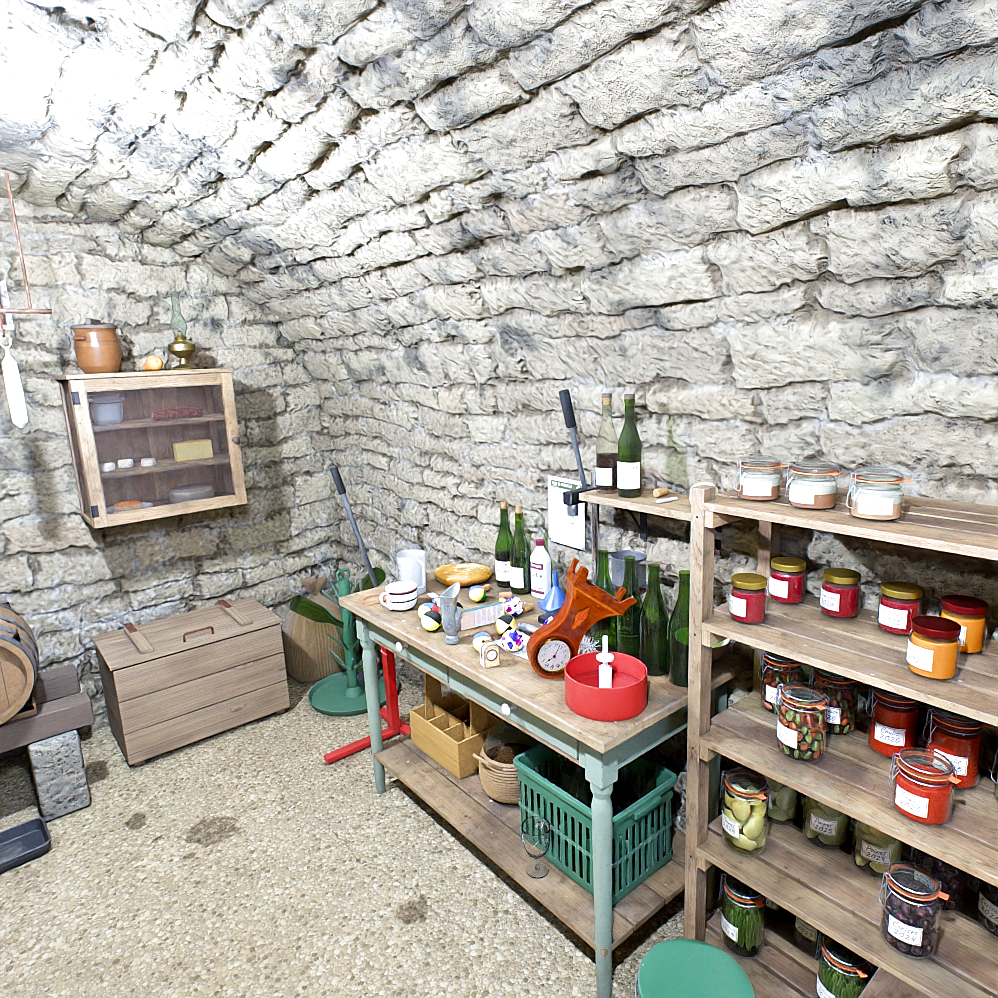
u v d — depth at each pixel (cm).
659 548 205.8
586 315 193.2
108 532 310.2
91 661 312.7
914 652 124.4
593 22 112.1
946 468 143.1
